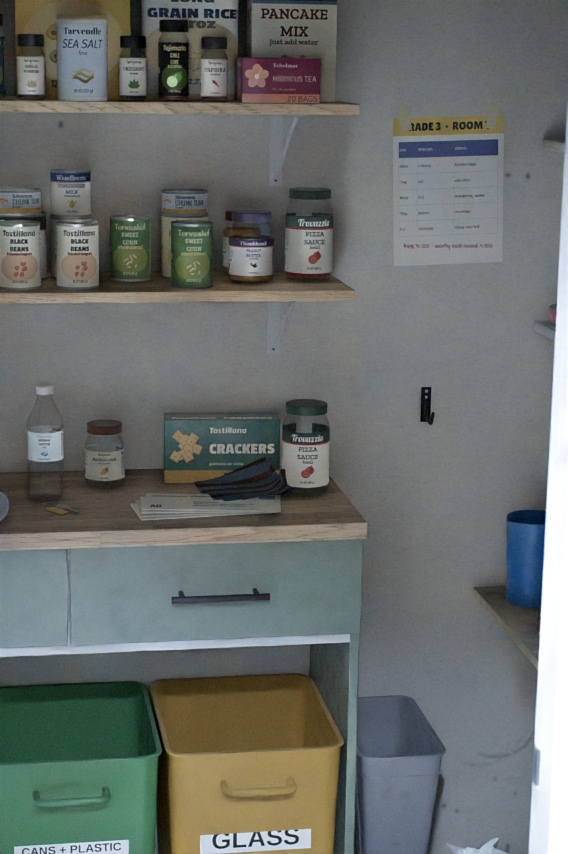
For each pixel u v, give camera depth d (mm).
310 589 2940
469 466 3365
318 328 3253
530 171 3254
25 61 2810
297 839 3051
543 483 3399
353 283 3245
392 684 3440
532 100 3225
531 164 3252
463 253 3267
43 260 3029
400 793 3155
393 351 3288
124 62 2840
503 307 3305
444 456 3352
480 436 3355
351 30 3140
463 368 3319
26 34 2803
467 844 3547
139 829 2997
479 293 3291
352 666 3004
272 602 2934
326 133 3174
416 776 3148
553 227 3286
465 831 3540
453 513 3381
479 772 3515
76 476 3188
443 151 3217
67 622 2882
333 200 3204
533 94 3222
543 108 3232
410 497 3359
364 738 3418
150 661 3330
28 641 2878
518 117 3227
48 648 2905
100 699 3306
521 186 3258
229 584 2914
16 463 3215
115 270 3041
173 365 3223
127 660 3322
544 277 3305
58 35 2817
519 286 3301
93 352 3193
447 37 3172
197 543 2866
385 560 3379
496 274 3288
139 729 3311
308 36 2959
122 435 3237
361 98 3171
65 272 2921
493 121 3220
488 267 3282
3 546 2812
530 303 3312
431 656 3441
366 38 3148
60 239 2915
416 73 3177
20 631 2872
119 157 3122
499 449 3367
